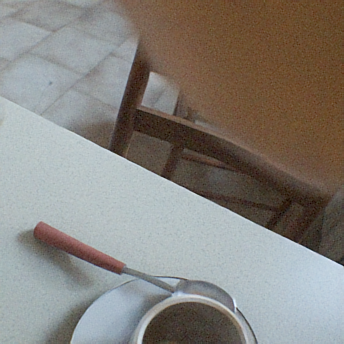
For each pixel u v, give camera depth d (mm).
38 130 311
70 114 1418
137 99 556
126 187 293
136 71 525
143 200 289
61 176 286
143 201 288
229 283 258
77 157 301
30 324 206
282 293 260
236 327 177
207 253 270
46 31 1773
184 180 1332
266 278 266
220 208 300
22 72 1523
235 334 179
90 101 1490
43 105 1419
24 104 1400
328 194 533
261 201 1350
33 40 1699
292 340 235
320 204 548
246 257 275
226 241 281
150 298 225
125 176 300
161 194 296
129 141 615
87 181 288
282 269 274
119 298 220
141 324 169
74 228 259
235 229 290
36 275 229
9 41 1659
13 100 1402
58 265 238
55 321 212
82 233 258
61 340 205
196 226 284
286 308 252
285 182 565
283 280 268
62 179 284
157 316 186
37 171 283
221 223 291
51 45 1697
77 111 1437
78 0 2070
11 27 1745
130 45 1830
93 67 1645
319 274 277
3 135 298
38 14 1877
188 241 274
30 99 1425
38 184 276
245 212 1299
